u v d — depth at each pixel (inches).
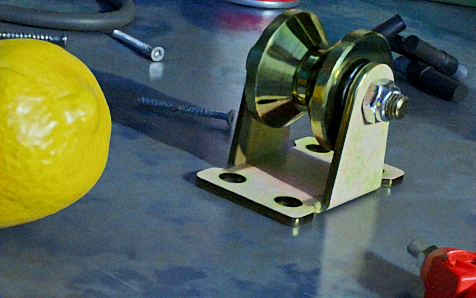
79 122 14.39
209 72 23.97
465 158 20.99
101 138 14.95
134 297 14.35
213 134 20.40
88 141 14.61
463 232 17.72
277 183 18.15
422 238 17.29
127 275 14.88
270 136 19.21
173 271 15.16
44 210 14.79
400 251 16.73
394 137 21.58
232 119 20.96
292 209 17.24
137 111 21.03
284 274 15.52
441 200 18.86
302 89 17.82
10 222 14.91
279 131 19.39
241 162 18.77
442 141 21.74
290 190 17.95
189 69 23.99
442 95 24.67
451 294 14.54
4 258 14.87
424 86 25.03
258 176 18.33
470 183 19.80
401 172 19.38
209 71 24.04
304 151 19.71
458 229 17.80
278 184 18.12
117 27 26.03
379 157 18.40
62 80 14.49
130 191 17.49
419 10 32.42
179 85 22.85
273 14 29.63
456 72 25.48
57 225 16.02
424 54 24.54
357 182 18.08
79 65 15.07
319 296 15.05
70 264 14.96
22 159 14.08
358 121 17.47
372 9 31.74
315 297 15.00
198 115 21.27
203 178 17.94
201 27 27.40
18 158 14.06
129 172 18.20
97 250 15.45
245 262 15.70
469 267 14.54
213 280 15.07
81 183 14.73
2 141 14.00
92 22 25.49
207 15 28.59
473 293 14.39
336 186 17.58
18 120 14.01
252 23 28.43
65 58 14.87
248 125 18.58
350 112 17.25
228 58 25.17
